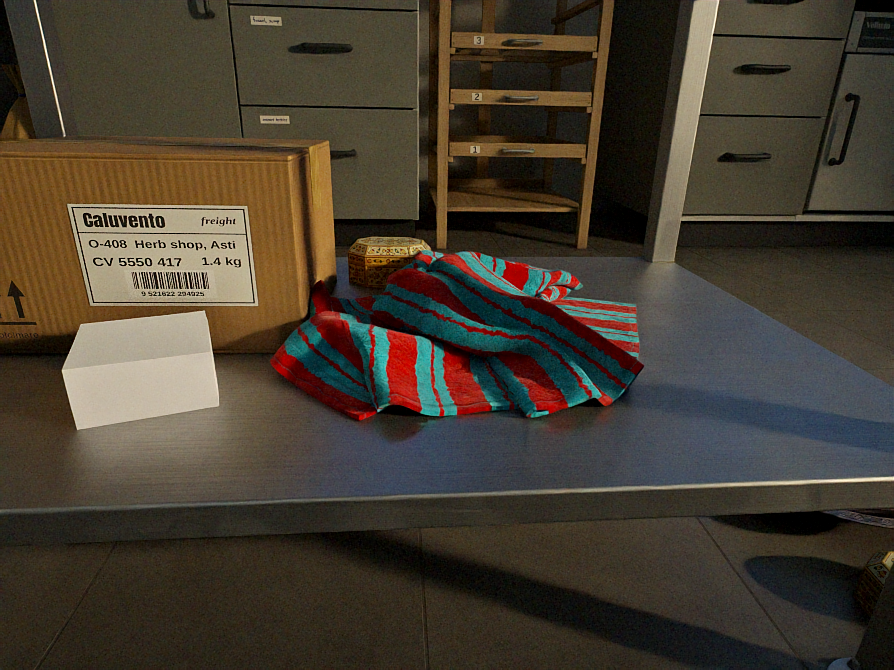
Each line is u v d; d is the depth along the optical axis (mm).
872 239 2090
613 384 439
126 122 1670
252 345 503
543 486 339
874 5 2364
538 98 1752
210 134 1702
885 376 1056
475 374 468
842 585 586
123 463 352
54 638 510
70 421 396
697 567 605
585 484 341
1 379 453
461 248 1938
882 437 398
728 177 1888
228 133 1705
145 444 372
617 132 2272
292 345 457
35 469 344
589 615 545
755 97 1798
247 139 624
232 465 352
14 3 655
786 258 1899
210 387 413
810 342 561
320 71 1663
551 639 519
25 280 472
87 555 603
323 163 608
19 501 317
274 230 466
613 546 631
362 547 622
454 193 2203
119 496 322
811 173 1907
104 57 1604
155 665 487
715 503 349
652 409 429
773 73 1776
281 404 424
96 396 383
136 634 515
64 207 451
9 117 1744
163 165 443
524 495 335
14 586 563
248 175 449
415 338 460
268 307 491
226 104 1675
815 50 1761
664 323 602
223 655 498
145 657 494
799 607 558
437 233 1903
